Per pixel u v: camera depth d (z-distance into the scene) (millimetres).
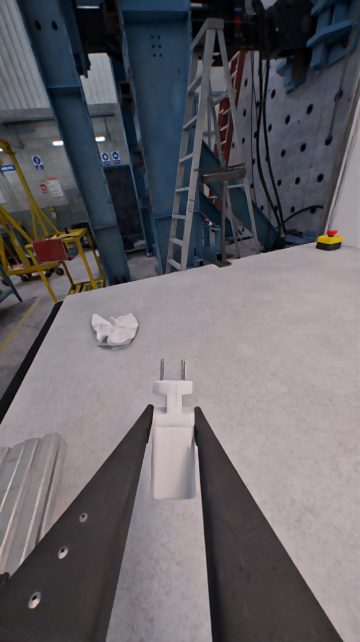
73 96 1983
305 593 65
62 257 1664
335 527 200
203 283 759
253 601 63
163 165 2468
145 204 3929
